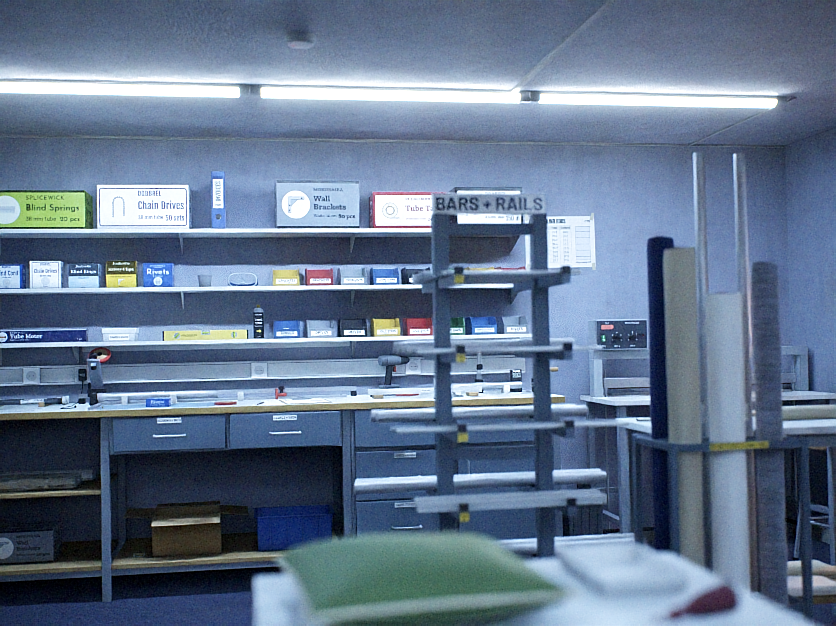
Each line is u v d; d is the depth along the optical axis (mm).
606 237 5837
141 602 4652
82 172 5357
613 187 5854
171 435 4677
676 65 4179
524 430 5002
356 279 5381
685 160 5934
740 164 3462
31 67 4017
